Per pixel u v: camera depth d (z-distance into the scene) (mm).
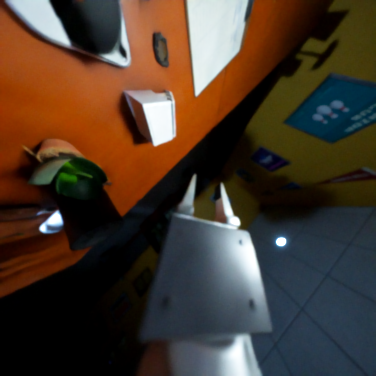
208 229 85
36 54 119
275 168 1886
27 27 107
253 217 3273
